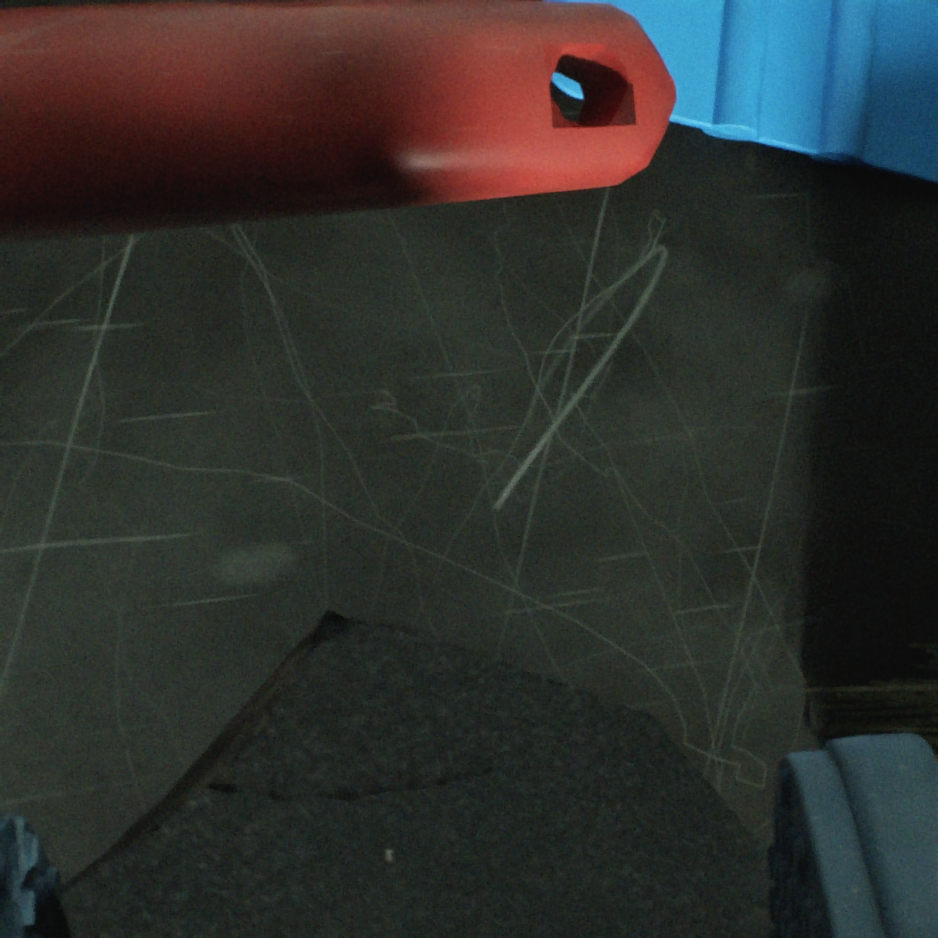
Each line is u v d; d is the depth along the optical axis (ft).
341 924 0.579
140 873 0.573
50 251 0.920
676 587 1.041
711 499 1.051
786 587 1.067
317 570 0.965
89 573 0.923
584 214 1.027
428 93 0.776
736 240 1.061
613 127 0.813
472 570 0.997
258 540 0.954
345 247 0.976
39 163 0.733
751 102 1.038
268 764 0.608
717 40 1.041
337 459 0.971
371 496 0.977
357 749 0.618
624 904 0.609
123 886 0.569
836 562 1.079
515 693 0.642
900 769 0.525
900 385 1.099
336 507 0.970
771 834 1.059
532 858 0.610
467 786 0.619
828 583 1.077
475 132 0.784
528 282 1.013
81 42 0.738
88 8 0.750
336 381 0.972
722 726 1.049
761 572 1.061
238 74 0.753
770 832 1.059
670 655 1.038
